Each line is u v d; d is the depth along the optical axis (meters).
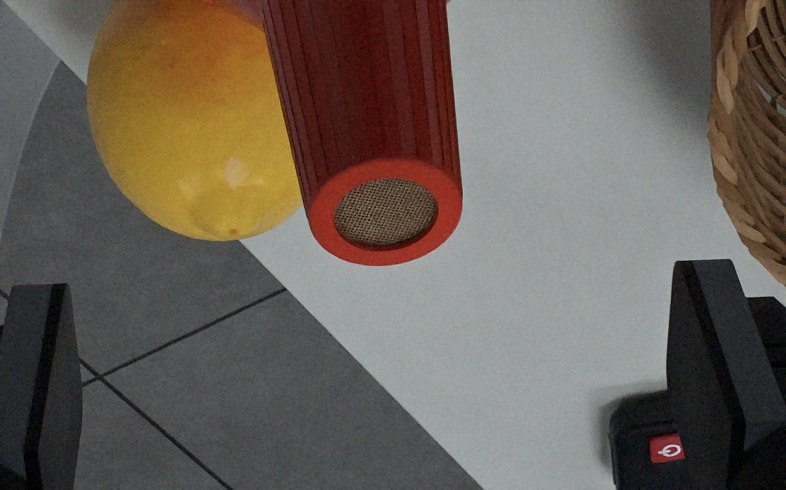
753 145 0.529
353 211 0.321
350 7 0.320
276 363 1.759
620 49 0.544
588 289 0.614
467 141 0.563
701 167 0.581
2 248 1.616
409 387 0.639
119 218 1.606
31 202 1.583
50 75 0.863
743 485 0.209
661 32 0.541
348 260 0.313
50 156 1.549
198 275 1.665
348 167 0.299
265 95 0.453
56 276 1.647
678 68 0.551
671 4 0.534
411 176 0.301
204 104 0.449
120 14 0.470
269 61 0.456
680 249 0.606
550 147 0.568
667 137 0.570
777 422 0.220
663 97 0.559
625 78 0.552
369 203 0.324
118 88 0.459
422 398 0.644
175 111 0.450
